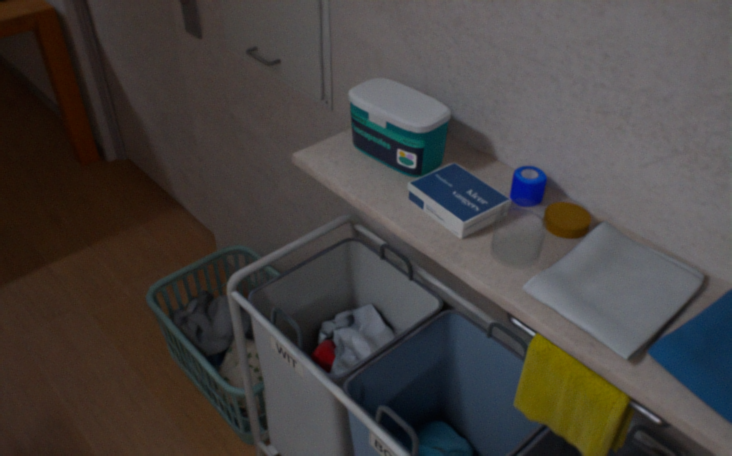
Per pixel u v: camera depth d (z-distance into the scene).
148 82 2.626
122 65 2.764
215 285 2.581
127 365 2.275
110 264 2.670
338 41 1.459
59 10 2.821
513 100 1.157
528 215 1.114
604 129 1.043
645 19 0.918
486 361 1.468
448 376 1.589
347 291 1.772
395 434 1.522
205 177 2.388
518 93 1.142
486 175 1.204
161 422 2.100
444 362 1.565
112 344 2.347
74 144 3.140
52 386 2.205
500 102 1.181
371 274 1.692
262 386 1.847
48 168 3.196
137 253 2.723
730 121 0.890
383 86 1.223
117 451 2.020
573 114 1.075
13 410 2.131
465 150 1.269
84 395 2.178
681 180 0.981
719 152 0.919
